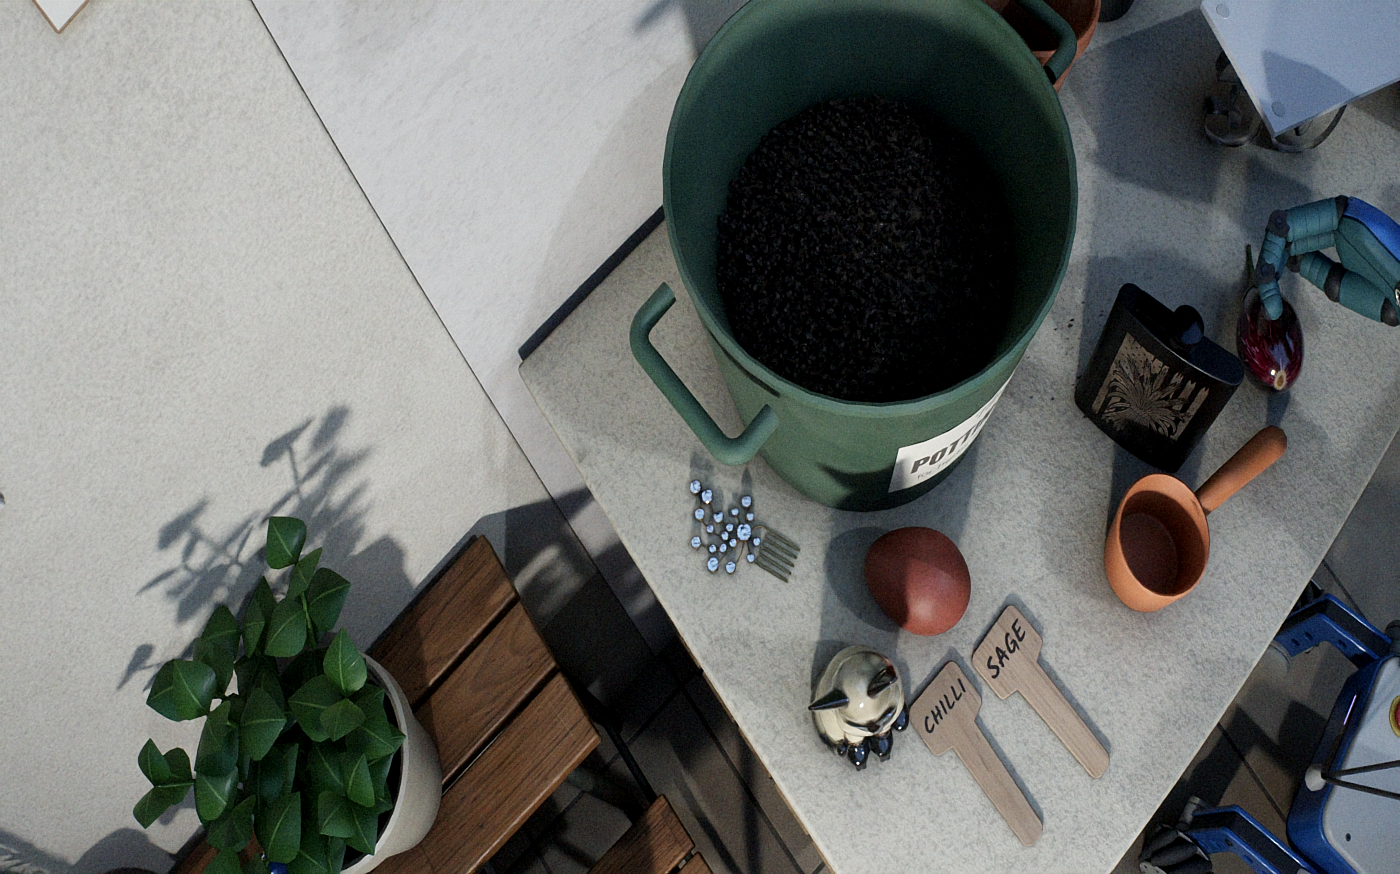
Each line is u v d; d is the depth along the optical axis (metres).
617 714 1.544
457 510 0.857
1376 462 0.663
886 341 0.606
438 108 0.561
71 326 0.443
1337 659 1.424
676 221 0.562
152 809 0.579
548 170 0.672
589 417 0.747
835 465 0.605
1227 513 0.667
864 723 0.559
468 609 0.861
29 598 0.518
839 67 0.652
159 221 0.454
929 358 0.604
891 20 0.622
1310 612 1.280
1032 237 0.588
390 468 0.744
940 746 0.643
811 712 0.656
